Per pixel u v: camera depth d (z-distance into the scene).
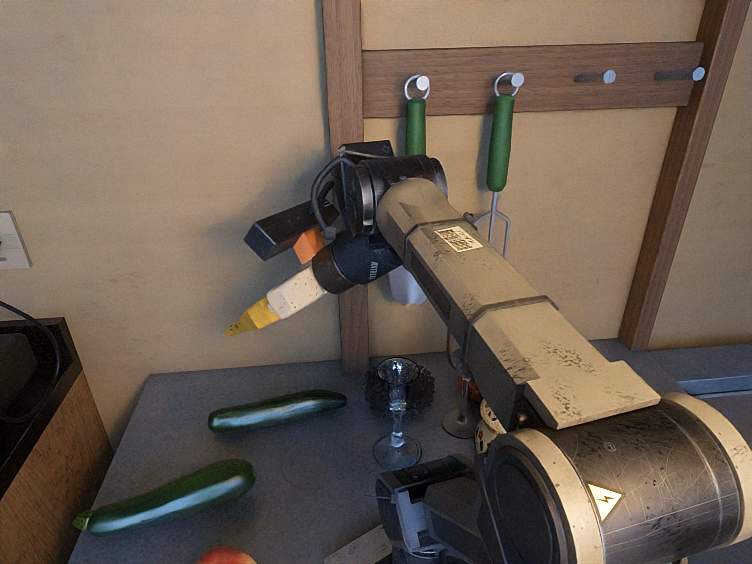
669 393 0.219
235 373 0.838
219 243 0.747
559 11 0.645
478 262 0.293
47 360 0.788
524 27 0.650
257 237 0.470
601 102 0.681
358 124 0.640
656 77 0.668
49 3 0.585
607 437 0.191
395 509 0.406
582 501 0.172
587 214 0.788
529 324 0.245
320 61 0.644
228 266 0.767
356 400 0.776
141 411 0.763
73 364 0.794
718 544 0.192
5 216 0.688
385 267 0.472
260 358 0.853
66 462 0.755
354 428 0.725
